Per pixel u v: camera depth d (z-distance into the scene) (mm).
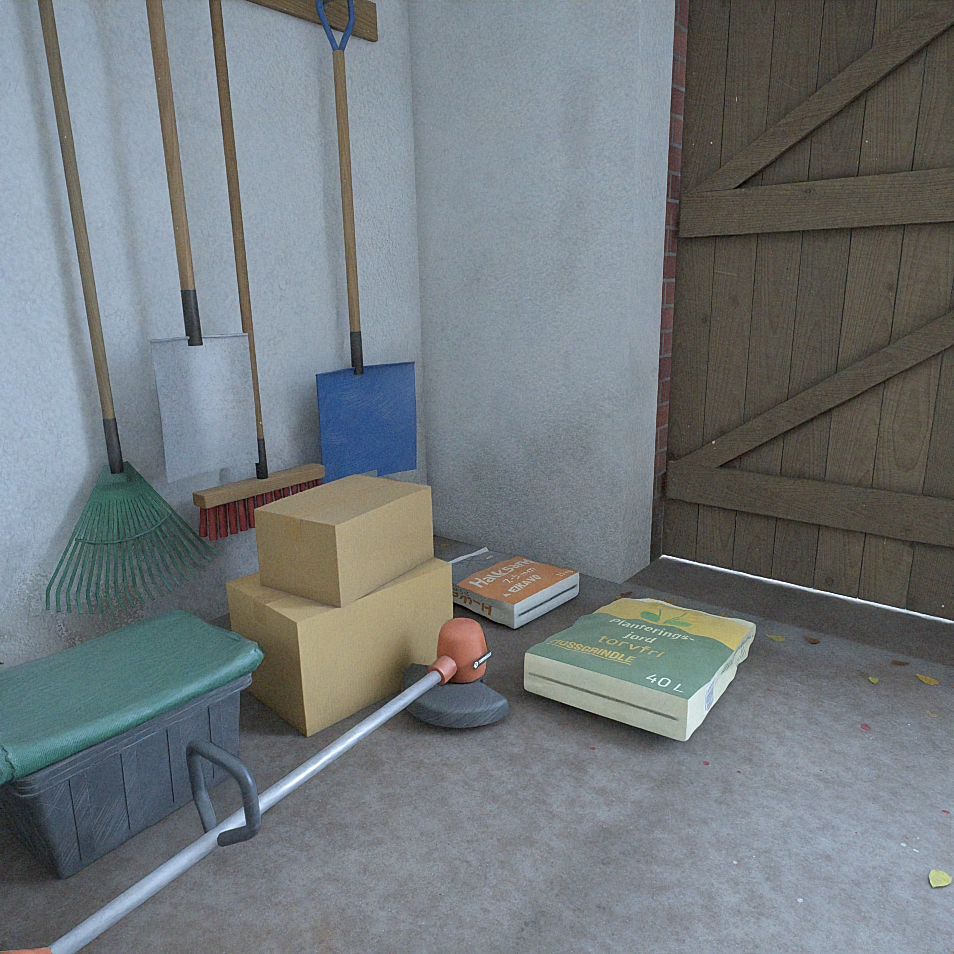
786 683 1635
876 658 1734
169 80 1562
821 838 1180
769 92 1899
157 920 1052
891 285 1817
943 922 1021
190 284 1666
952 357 1768
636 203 1925
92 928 931
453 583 2037
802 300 1956
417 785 1325
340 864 1147
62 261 1583
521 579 2014
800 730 1463
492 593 1957
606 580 2224
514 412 2313
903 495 1877
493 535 2484
